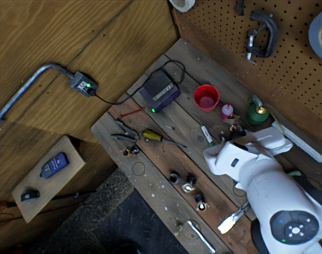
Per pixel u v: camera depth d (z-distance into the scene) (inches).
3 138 29.08
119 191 72.58
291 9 14.99
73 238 73.01
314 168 29.13
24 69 24.22
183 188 33.13
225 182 31.78
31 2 19.63
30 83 25.32
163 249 64.60
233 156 15.53
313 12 13.73
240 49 25.09
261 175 13.26
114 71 36.46
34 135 33.19
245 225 29.75
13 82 24.33
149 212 68.29
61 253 72.87
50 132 35.73
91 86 32.46
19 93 25.21
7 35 20.18
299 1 13.93
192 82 36.76
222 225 30.42
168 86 33.07
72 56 27.95
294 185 12.01
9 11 18.78
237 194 30.98
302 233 10.70
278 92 27.49
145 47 37.70
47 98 30.01
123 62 36.43
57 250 73.51
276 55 20.62
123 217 70.06
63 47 25.97
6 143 30.14
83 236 72.25
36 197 36.37
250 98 30.48
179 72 37.83
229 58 30.97
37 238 67.42
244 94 34.04
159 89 32.55
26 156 35.48
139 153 36.30
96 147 51.93
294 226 10.66
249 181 14.02
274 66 22.33
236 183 16.34
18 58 22.73
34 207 36.98
